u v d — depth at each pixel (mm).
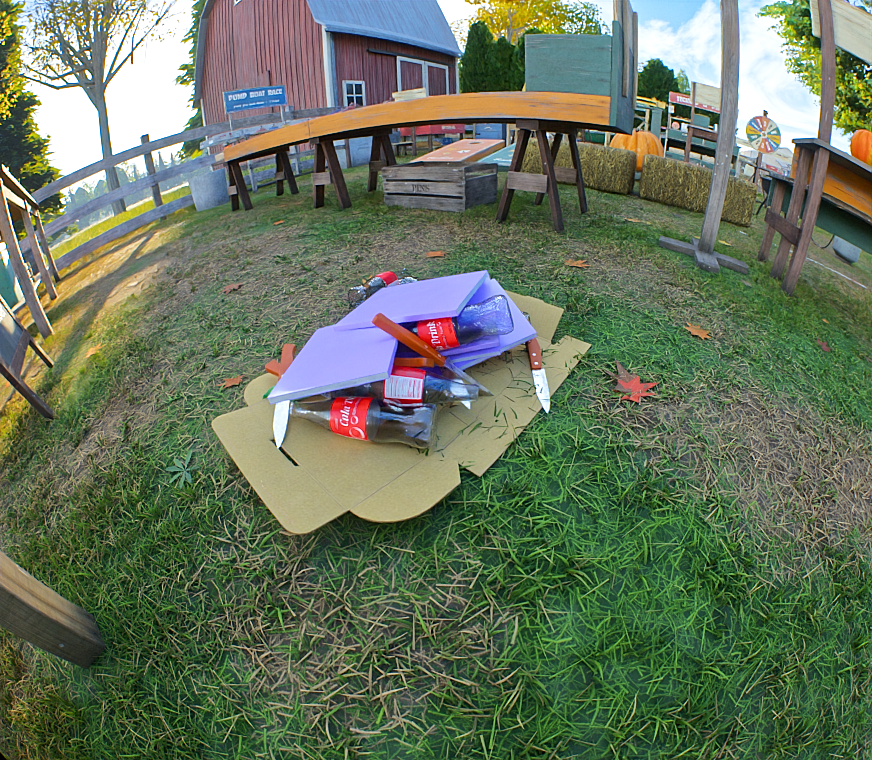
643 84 7870
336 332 570
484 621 288
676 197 1993
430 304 523
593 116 897
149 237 2323
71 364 686
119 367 649
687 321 735
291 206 2117
